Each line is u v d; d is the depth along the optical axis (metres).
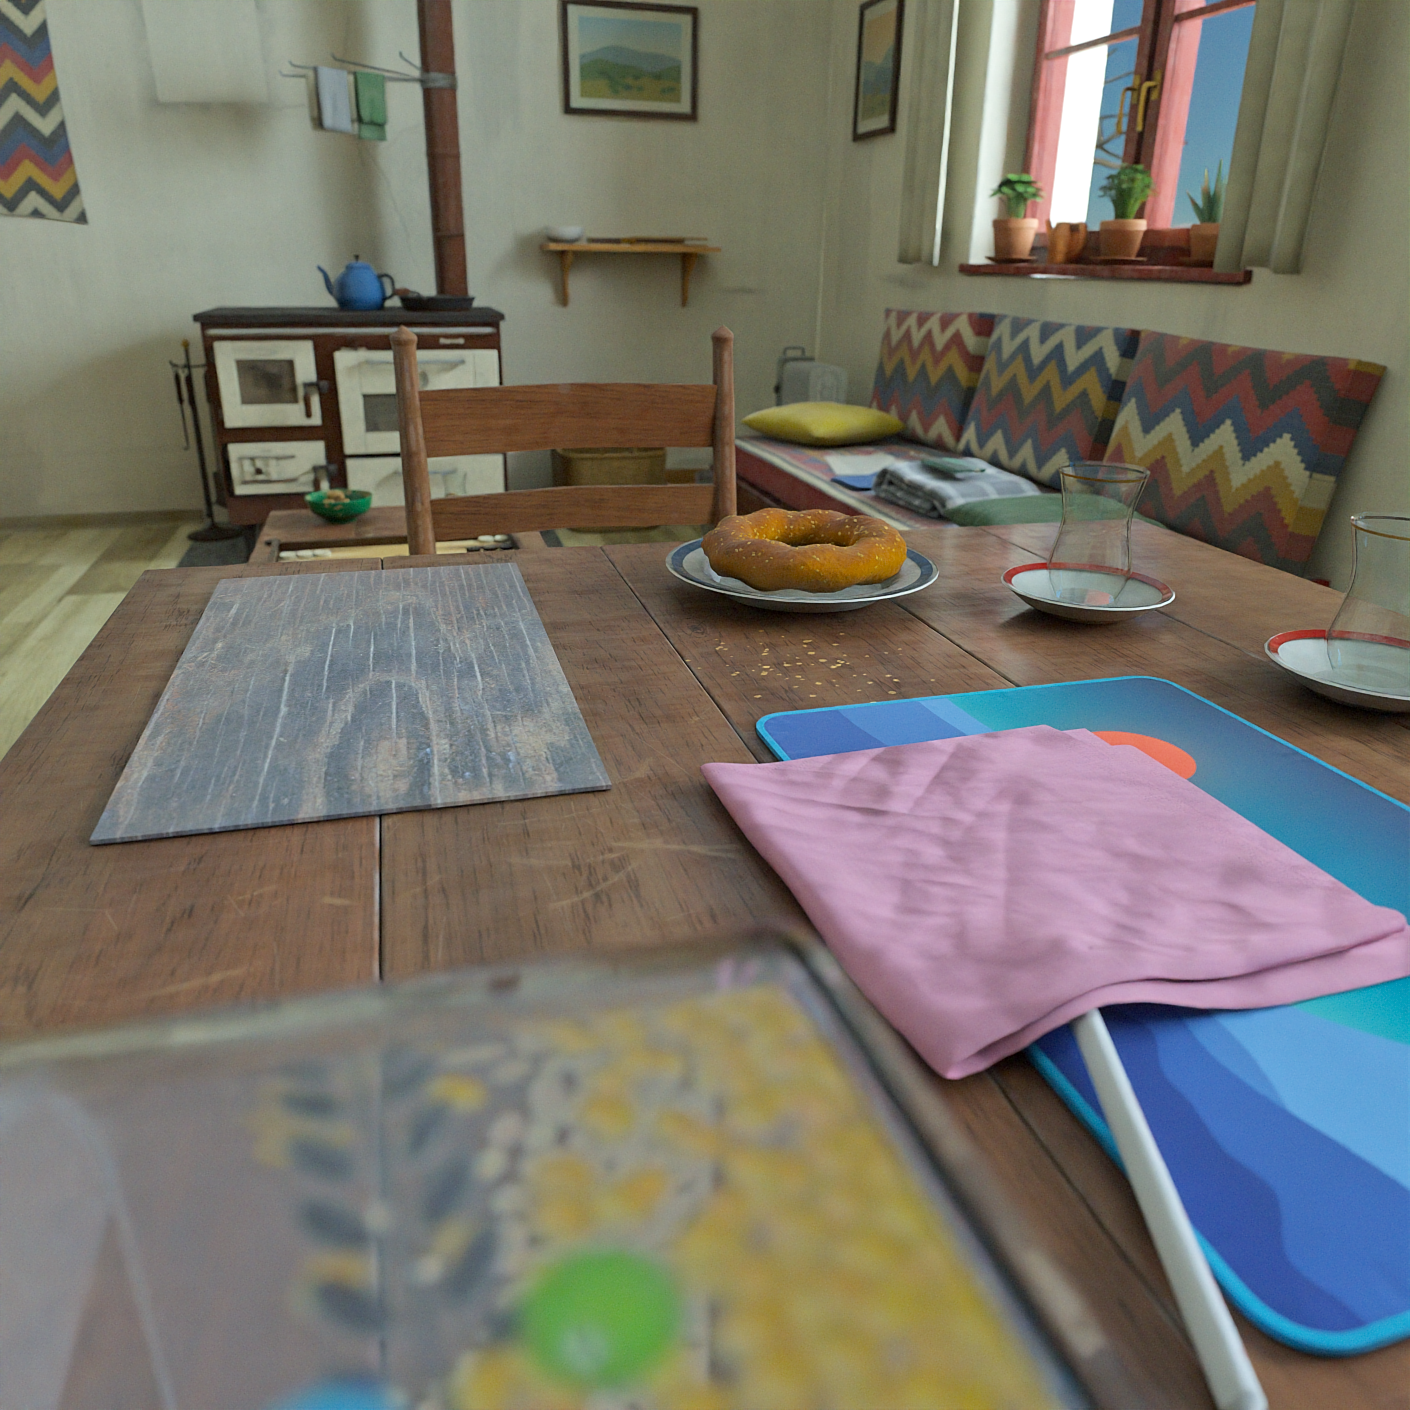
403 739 0.506
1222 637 0.679
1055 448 2.660
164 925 0.368
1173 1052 0.311
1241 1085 0.299
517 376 4.257
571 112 3.933
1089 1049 0.299
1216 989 0.329
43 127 3.523
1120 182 2.595
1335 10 1.846
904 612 0.716
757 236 4.304
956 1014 0.311
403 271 4.004
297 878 0.398
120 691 0.564
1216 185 2.304
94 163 3.615
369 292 3.525
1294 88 1.960
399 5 3.682
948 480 2.495
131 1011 0.326
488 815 0.446
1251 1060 0.308
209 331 3.214
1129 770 0.477
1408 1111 0.290
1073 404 2.622
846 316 4.226
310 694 0.556
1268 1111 0.289
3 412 3.820
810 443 3.286
